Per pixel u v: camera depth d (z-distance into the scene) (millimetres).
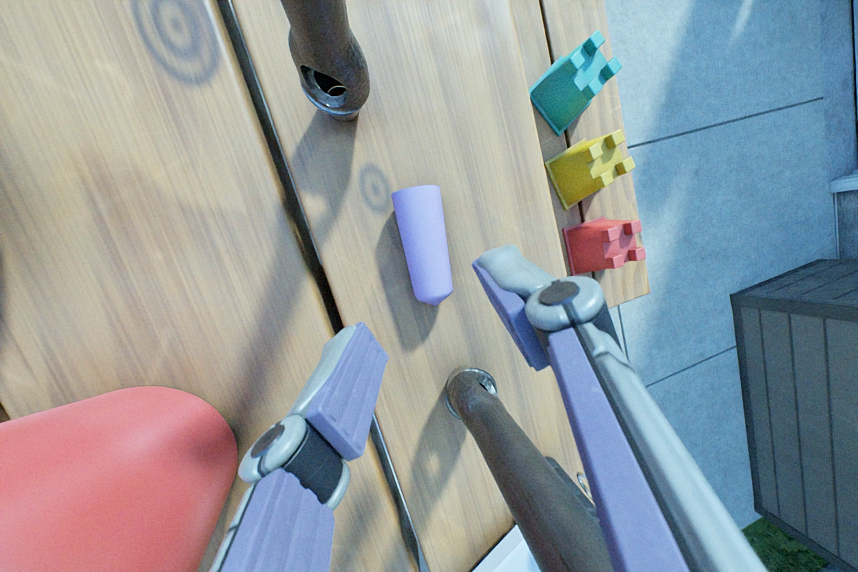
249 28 129
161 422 109
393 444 164
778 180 1194
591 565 59
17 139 116
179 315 134
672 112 1046
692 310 1161
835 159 1250
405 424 164
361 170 146
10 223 118
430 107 150
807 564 1519
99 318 128
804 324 1002
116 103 122
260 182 136
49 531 63
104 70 120
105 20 118
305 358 149
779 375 1116
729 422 1273
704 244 1141
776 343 1095
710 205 1128
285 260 142
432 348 163
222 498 122
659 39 1005
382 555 169
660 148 1050
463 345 167
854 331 895
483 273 70
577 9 475
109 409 103
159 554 80
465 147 156
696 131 1087
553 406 186
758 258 1213
